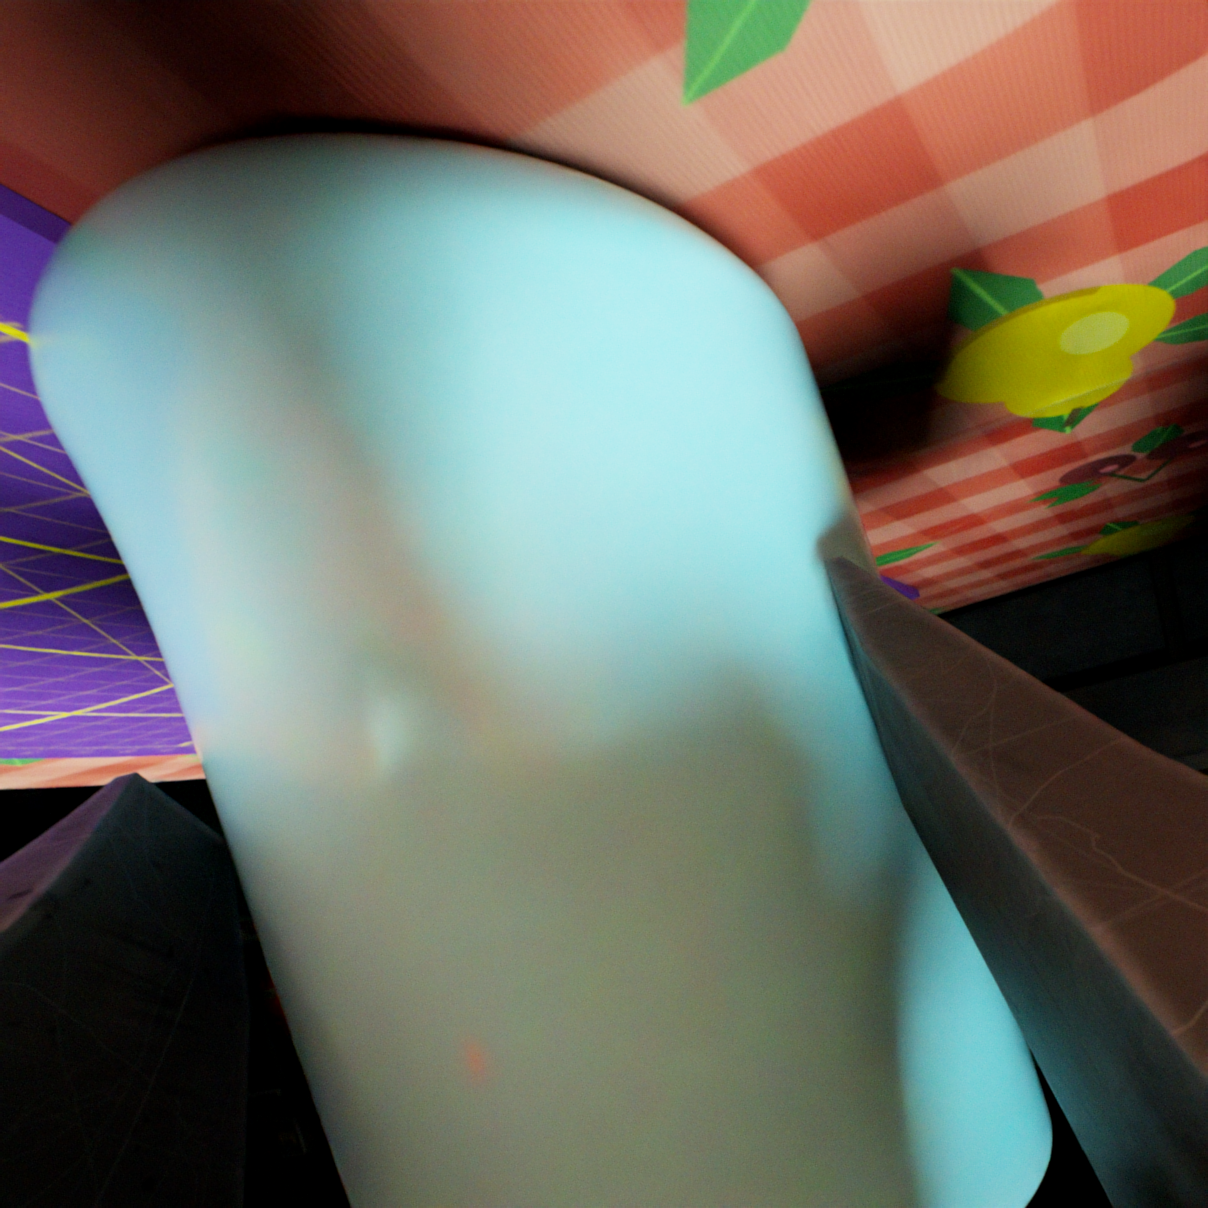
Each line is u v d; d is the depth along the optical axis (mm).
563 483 71
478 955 70
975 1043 87
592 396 72
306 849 73
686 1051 72
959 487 222
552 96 80
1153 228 123
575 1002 70
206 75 77
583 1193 71
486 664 69
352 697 69
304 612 70
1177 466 251
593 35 76
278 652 71
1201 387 191
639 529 73
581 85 80
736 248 106
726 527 77
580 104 81
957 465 205
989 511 250
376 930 71
